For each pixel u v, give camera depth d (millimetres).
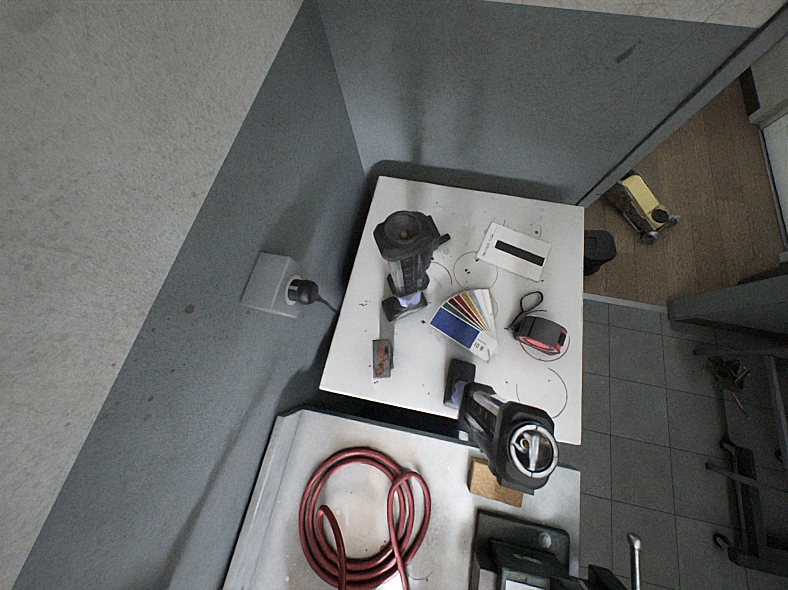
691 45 370
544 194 721
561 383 517
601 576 451
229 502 426
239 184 323
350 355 539
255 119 328
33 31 152
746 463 1198
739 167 1806
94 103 182
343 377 527
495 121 541
